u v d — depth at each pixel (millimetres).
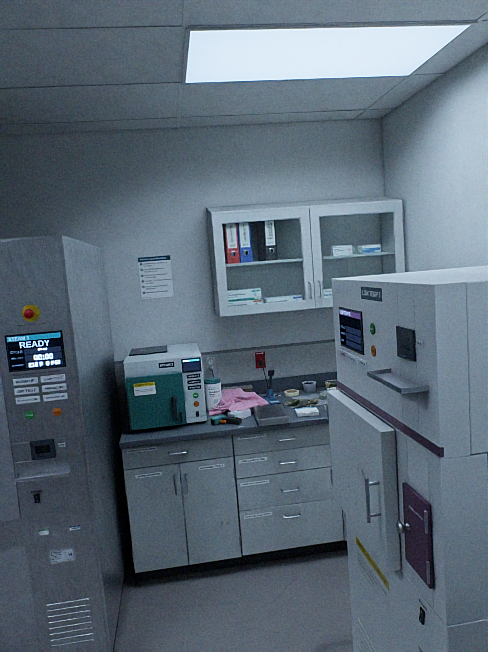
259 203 3551
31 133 3295
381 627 1795
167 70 2433
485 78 2446
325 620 2627
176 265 3517
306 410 3107
